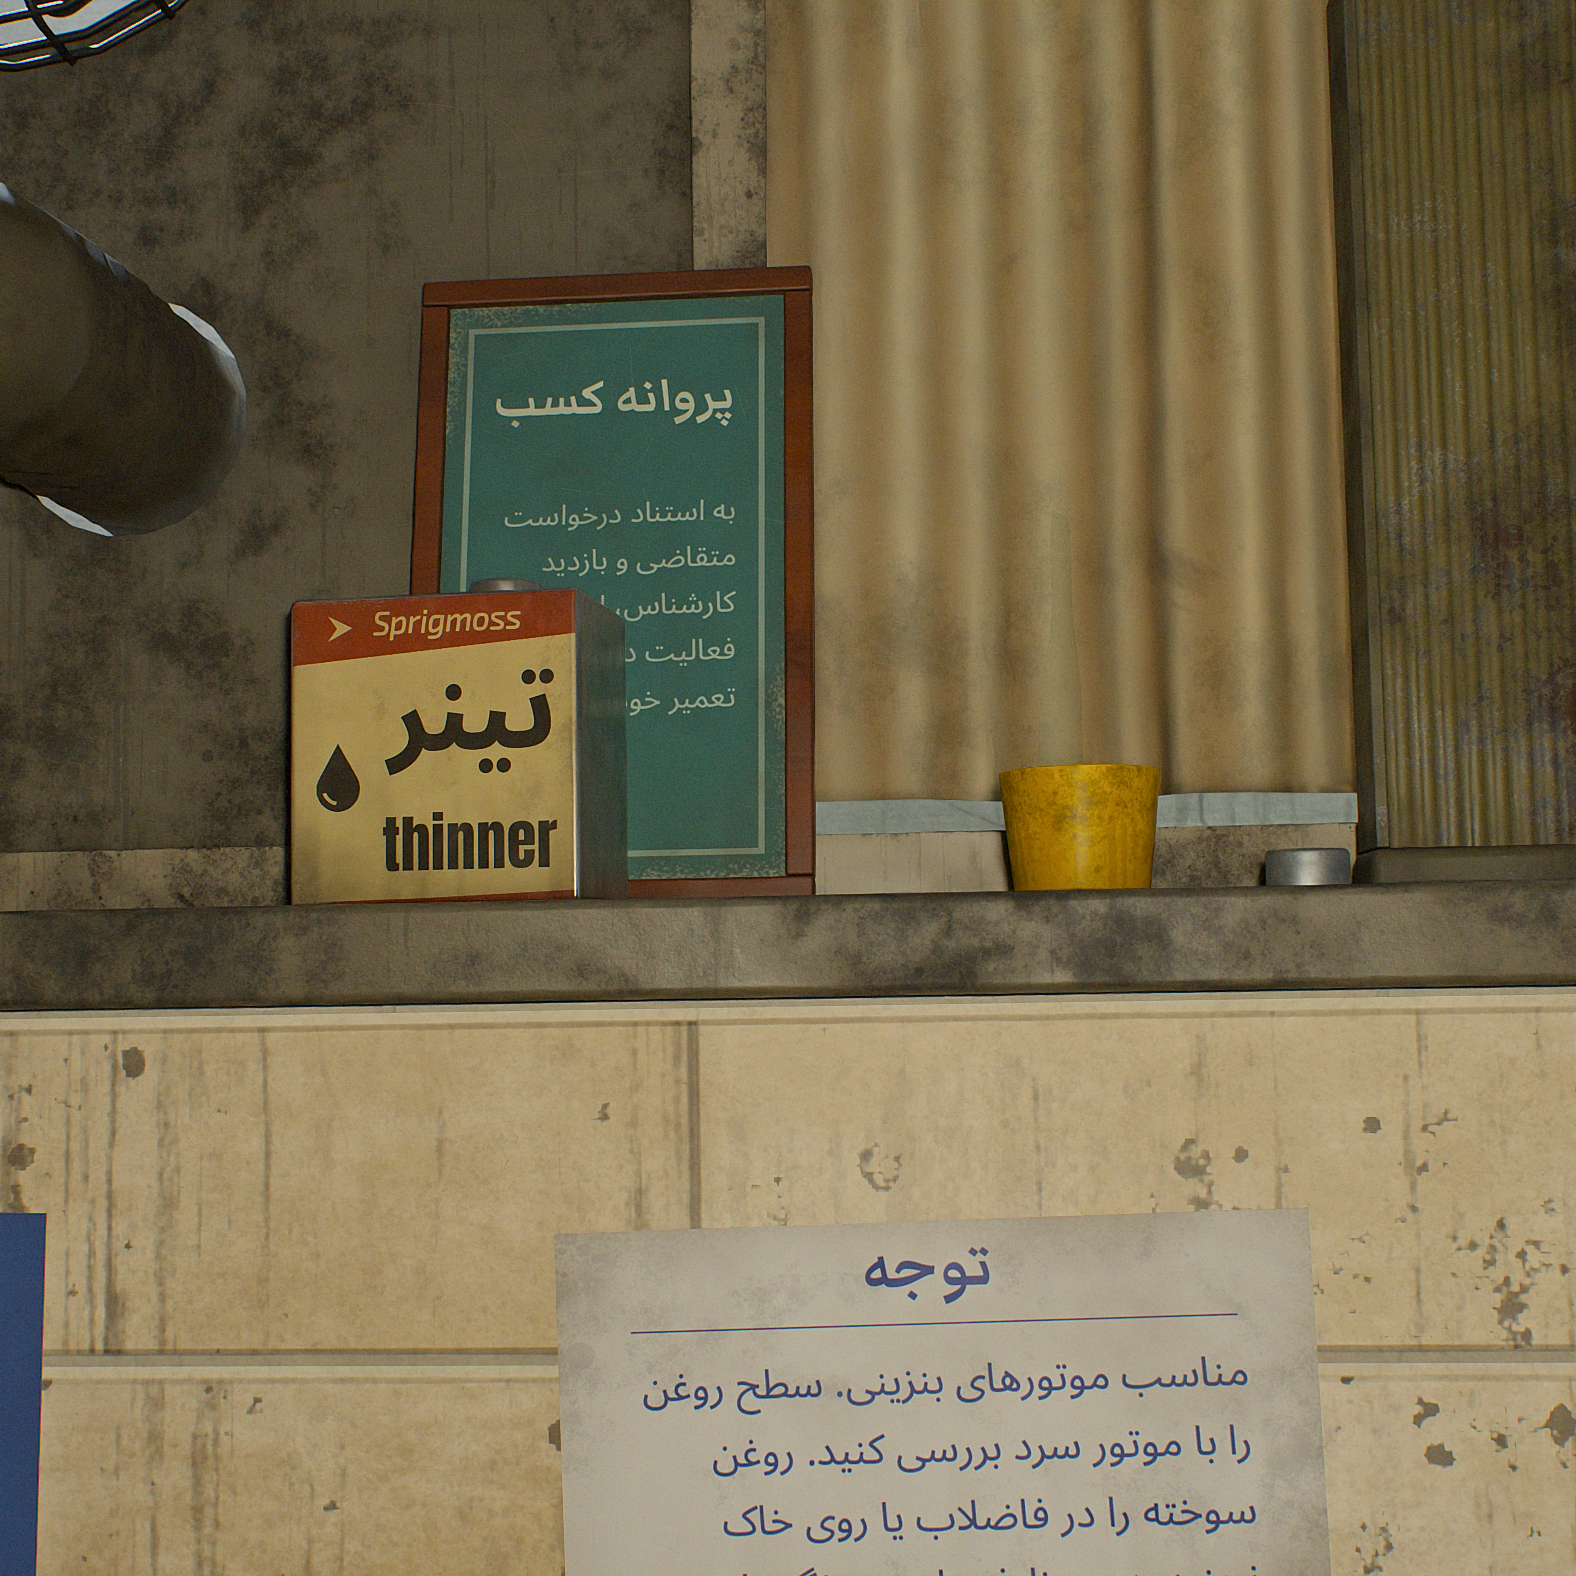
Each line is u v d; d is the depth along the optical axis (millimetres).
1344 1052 888
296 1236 918
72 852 1166
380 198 1188
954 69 1156
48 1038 933
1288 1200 885
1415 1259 879
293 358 1184
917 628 1141
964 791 1139
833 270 1150
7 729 1180
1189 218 1114
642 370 1138
